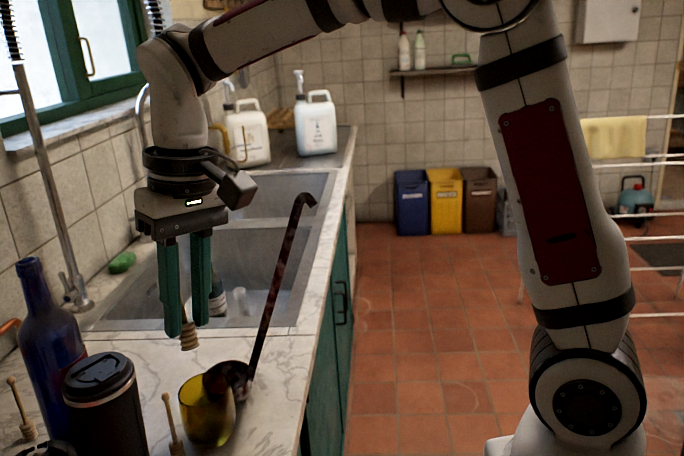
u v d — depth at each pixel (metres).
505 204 3.518
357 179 3.937
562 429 0.386
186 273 1.593
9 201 1.031
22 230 1.065
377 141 3.826
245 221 1.612
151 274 1.364
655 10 3.406
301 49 3.633
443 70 3.412
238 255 1.590
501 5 0.310
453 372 2.281
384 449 1.900
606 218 0.352
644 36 3.465
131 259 1.344
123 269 1.313
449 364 2.335
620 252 0.346
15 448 0.773
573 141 0.334
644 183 3.635
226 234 1.568
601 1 3.273
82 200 1.280
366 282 3.119
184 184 0.454
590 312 0.355
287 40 0.389
